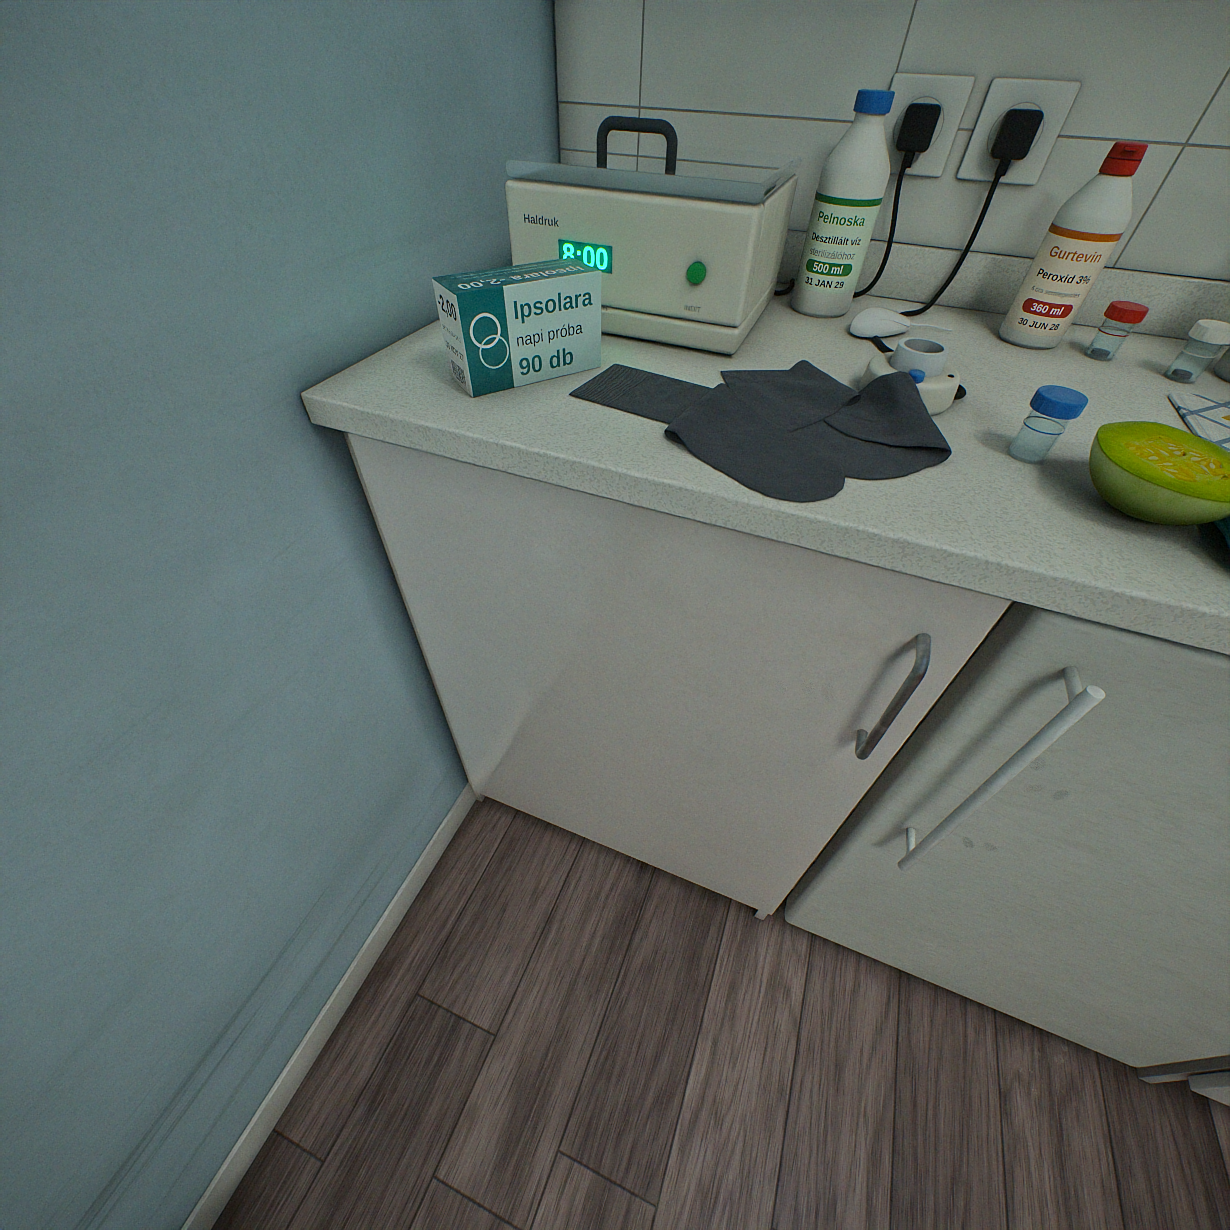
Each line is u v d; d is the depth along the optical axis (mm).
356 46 463
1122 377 576
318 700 646
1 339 319
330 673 652
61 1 302
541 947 976
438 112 562
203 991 610
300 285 478
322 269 493
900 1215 762
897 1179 787
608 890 1044
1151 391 553
